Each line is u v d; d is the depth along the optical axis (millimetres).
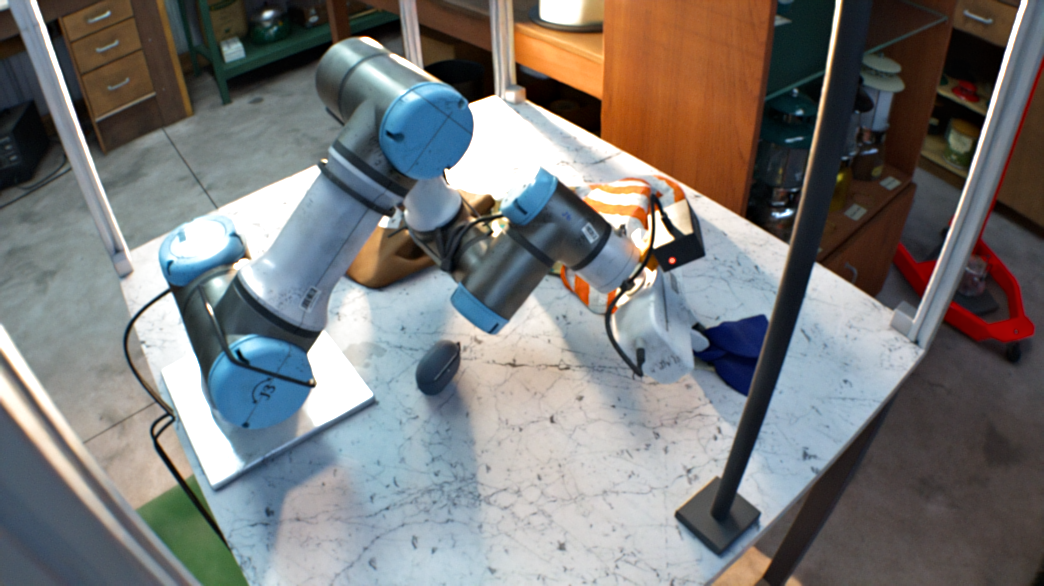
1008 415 1688
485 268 659
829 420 674
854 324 779
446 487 640
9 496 109
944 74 2590
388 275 854
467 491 636
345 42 572
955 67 2560
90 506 120
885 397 690
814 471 628
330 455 671
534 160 1085
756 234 920
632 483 635
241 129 3226
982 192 590
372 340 794
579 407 709
